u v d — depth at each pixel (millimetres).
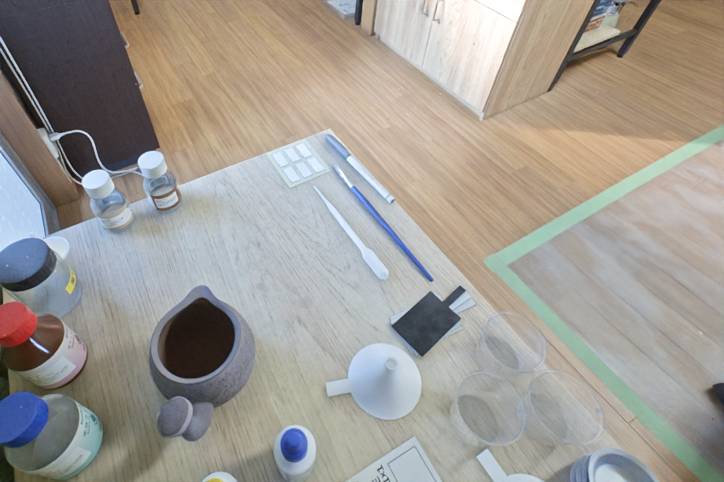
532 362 367
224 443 347
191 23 2417
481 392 374
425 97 1949
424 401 369
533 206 1515
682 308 1254
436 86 2007
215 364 385
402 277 452
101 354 396
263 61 2148
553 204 1521
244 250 475
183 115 1856
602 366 1139
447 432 353
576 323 1220
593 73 2087
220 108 1890
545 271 1336
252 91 1976
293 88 1992
